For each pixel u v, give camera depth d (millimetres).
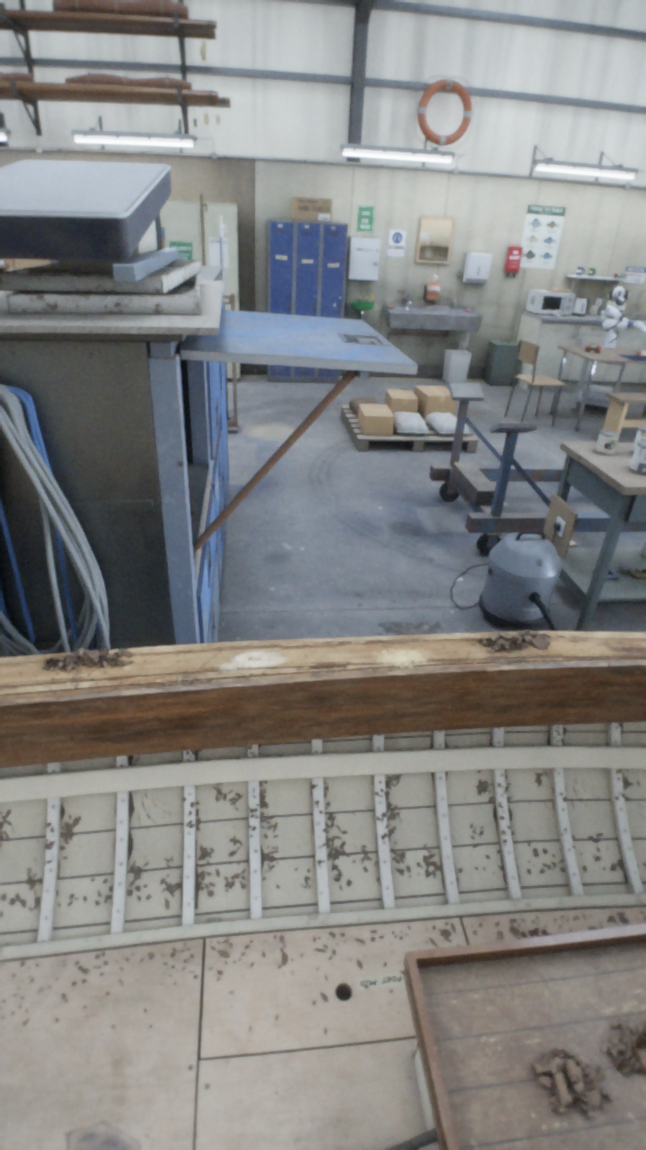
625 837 1352
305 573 3340
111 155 6340
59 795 1237
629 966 956
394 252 7143
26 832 1250
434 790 1376
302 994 1098
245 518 3927
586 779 1403
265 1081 975
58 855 1243
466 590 3255
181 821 1303
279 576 3299
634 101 6757
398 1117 939
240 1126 920
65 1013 1048
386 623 2949
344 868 1305
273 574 3315
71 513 1534
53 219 1245
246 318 2049
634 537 3937
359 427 5425
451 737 1390
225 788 1329
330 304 6955
